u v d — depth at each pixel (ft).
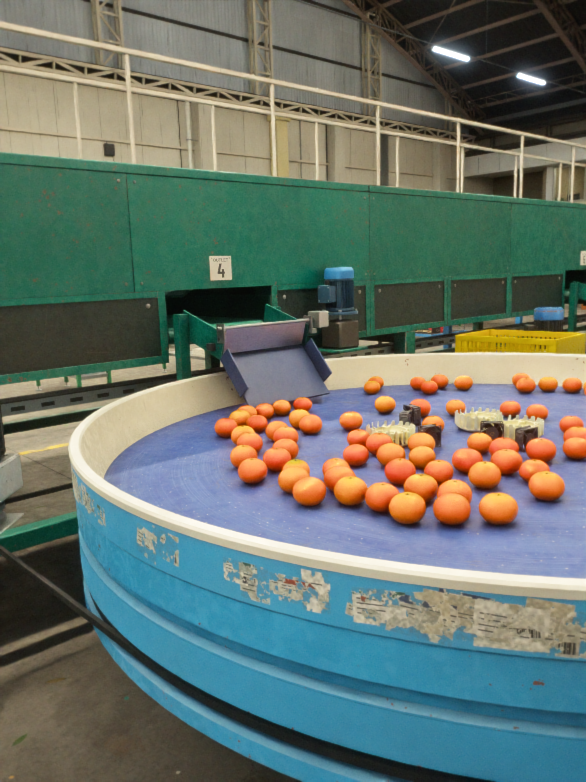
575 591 2.430
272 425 6.160
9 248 6.636
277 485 4.946
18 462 6.283
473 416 6.518
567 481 4.814
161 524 3.290
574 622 2.458
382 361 9.024
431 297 11.279
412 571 2.601
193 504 4.598
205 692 3.357
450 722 2.668
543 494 4.361
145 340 7.772
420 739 2.725
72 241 7.052
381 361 9.023
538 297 13.641
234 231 8.421
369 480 4.990
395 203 10.386
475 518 4.170
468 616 2.555
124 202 7.393
